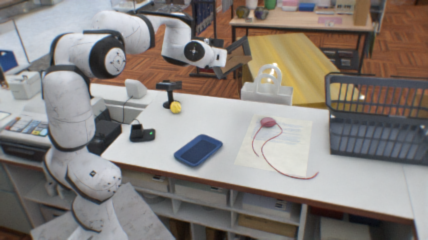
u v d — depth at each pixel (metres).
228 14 6.714
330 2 5.496
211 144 1.529
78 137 0.844
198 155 1.466
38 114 1.820
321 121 1.650
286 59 2.711
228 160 1.436
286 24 3.600
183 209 1.637
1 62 4.316
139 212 1.237
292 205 1.442
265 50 2.905
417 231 1.081
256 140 1.546
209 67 1.280
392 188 1.245
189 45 1.106
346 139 1.507
